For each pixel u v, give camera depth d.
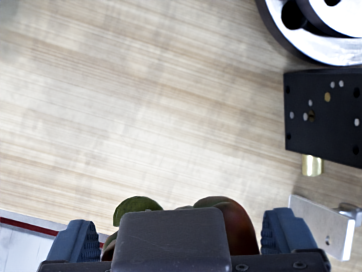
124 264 0.142
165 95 0.400
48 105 0.390
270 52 0.401
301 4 0.370
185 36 0.389
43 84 0.385
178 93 0.401
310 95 0.376
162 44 0.388
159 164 0.415
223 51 0.396
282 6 0.376
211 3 0.384
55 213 0.416
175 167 0.418
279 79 0.408
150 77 0.394
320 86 0.361
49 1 0.369
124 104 0.397
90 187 0.413
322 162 0.402
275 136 0.422
